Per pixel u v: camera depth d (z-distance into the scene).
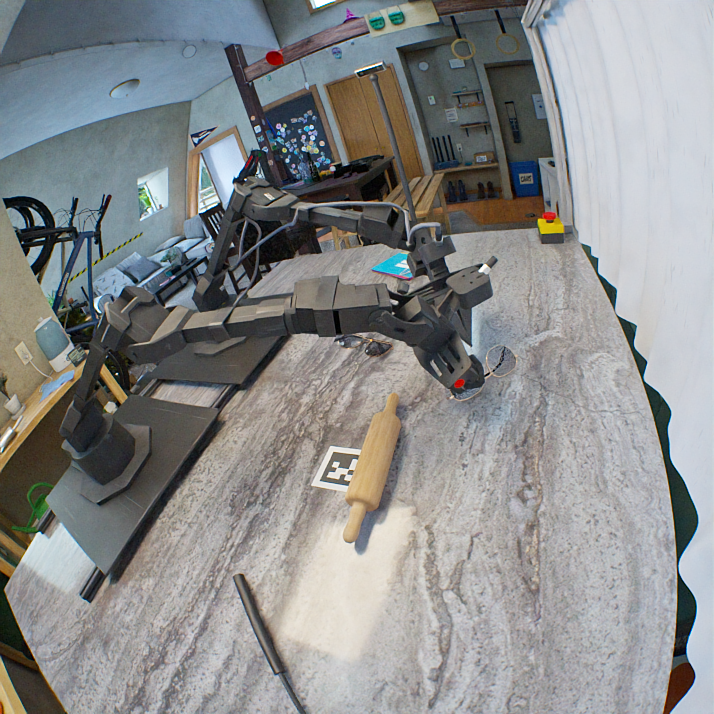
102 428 0.525
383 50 3.228
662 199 0.292
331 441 0.512
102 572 0.362
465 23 2.681
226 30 2.556
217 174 5.130
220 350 0.795
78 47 1.202
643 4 0.120
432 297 0.542
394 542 0.352
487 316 0.655
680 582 0.272
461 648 0.228
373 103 3.751
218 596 0.332
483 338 0.604
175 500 0.484
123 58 1.802
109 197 1.524
